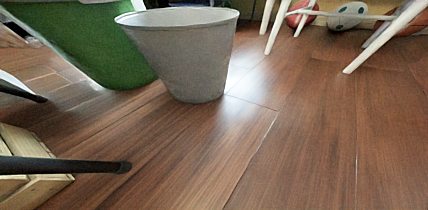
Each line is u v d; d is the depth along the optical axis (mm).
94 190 256
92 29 315
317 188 250
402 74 537
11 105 447
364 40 835
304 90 473
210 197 244
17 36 774
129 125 372
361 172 269
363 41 823
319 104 418
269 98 444
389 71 556
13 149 252
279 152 304
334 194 243
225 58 313
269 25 1167
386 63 607
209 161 293
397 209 225
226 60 325
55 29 294
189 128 360
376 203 232
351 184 254
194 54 255
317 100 432
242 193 247
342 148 308
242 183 259
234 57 691
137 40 242
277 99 440
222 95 462
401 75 532
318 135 335
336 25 916
